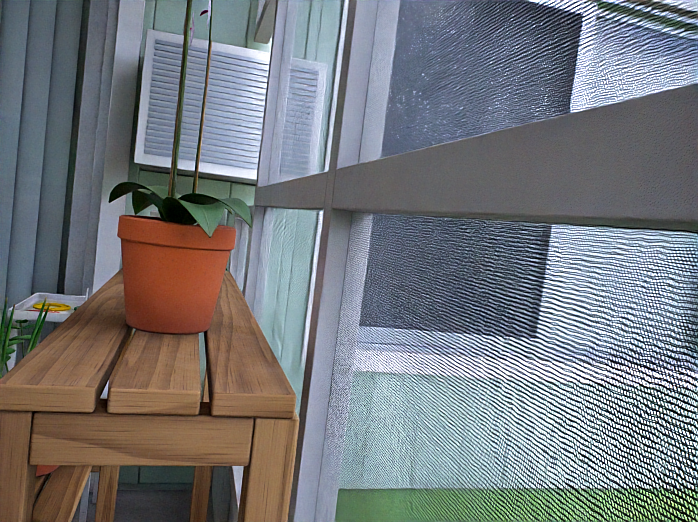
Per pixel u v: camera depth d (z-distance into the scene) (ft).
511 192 0.827
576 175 0.690
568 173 0.705
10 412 1.341
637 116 0.604
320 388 1.942
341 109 1.895
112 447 1.405
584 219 0.676
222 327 2.228
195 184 3.417
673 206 0.547
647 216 0.577
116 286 2.895
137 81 5.796
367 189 1.517
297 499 1.958
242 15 6.018
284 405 1.500
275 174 4.251
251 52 5.267
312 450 1.955
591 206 0.658
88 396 1.374
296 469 1.995
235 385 1.520
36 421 1.356
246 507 1.507
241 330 2.216
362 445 1.577
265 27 5.487
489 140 0.906
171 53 5.094
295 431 1.521
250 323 2.374
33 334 2.909
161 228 1.912
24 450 1.355
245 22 6.032
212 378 1.564
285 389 1.539
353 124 1.886
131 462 1.420
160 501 6.024
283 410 1.500
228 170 5.312
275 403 1.493
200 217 1.805
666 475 0.610
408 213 1.322
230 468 4.006
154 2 5.792
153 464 1.435
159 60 5.062
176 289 1.969
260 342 2.053
